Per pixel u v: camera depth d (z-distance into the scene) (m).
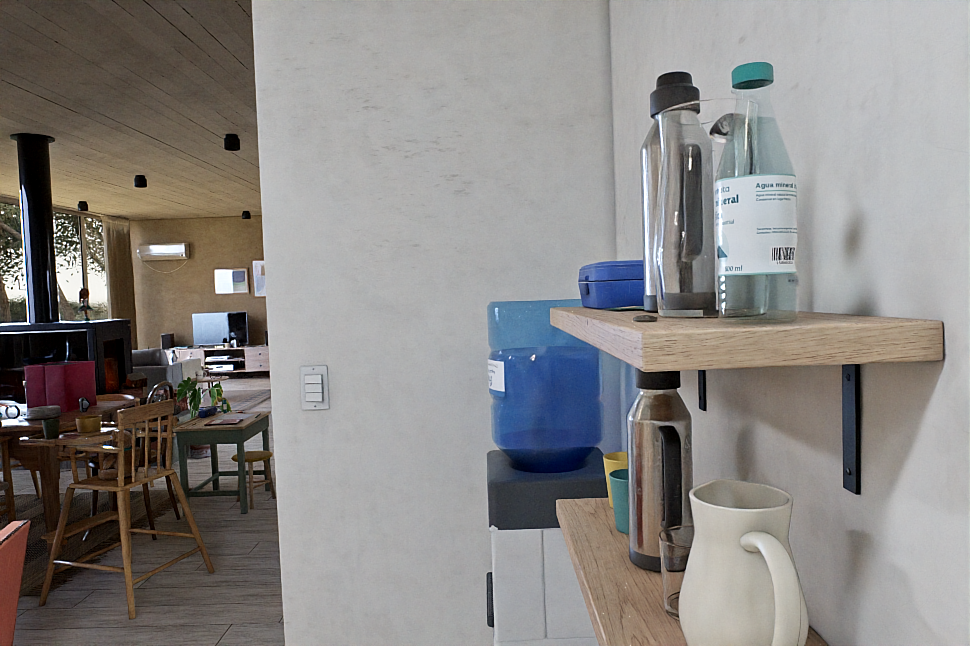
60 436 3.429
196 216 12.456
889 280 0.623
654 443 0.957
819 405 0.765
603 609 0.863
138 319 12.726
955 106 0.526
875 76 0.632
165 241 12.658
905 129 0.590
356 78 1.874
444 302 1.904
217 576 3.553
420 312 1.905
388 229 1.893
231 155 7.316
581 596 1.537
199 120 5.843
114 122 5.785
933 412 0.567
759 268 0.567
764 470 0.926
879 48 0.623
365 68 1.872
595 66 1.874
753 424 0.959
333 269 1.898
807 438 0.797
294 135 1.880
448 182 1.888
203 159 7.466
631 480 0.989
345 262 1.897
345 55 1.870
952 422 0.544
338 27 1.867
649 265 0.891
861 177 0.663
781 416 0.866
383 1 1.864
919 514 0.590
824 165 0.734
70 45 4.026
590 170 1.888
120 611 3.179
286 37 1.868
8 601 1.304
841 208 0.702
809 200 0.771
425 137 1.882
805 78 0.768
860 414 0.681
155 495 5.065
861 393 0.677
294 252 1.896
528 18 1.867
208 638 2.899
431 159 1.885
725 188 0.580
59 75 4.546
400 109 1.878
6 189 8.832
